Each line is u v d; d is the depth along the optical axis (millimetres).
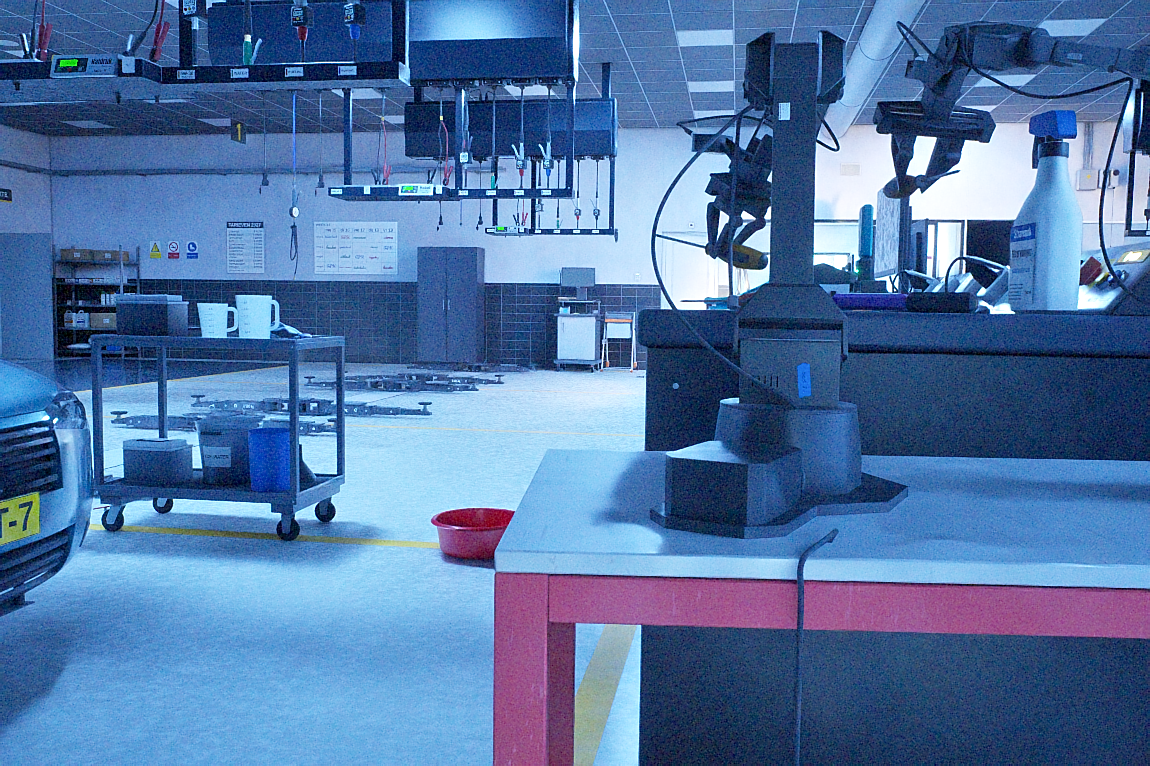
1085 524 769
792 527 727
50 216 17110
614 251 15619
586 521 753
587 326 14834
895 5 8482
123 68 3743
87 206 17016
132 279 16972
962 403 1200
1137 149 10456
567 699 1119
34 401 2640
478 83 7751
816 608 657
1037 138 1296
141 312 4091
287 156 16371
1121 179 14362
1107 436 1176
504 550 661
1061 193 1238
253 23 7725
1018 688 1214
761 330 1226
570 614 664
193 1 3869
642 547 673
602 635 2942
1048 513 809
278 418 7304
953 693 1226
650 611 661
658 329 1246
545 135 11307
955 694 1226
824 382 861
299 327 16549
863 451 1222
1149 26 9594
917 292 1402
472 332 15583
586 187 15616
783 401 868
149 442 4206
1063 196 1236
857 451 863
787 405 863
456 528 3739
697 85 12382
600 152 11303
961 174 14708
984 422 1197
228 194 16587
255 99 13674
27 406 2588
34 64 3814
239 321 4025
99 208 16983
